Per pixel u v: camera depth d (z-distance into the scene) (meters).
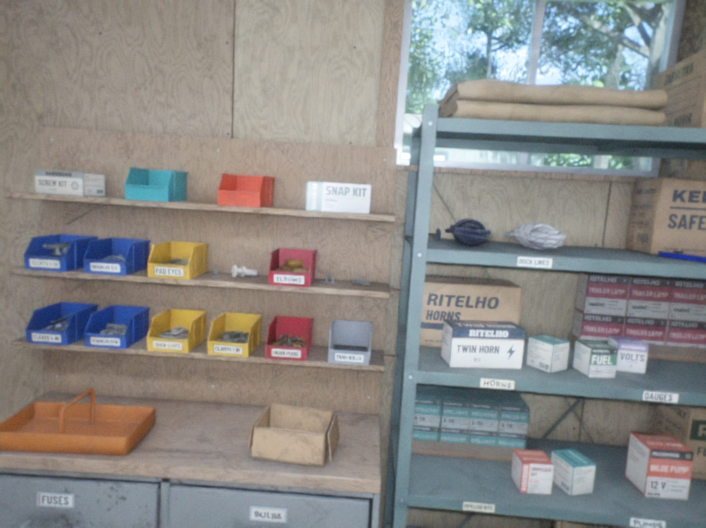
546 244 1.299
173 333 1.571
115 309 1.697
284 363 1.537
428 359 1.391
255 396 1.725
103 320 1.644
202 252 1.611
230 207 1.481
